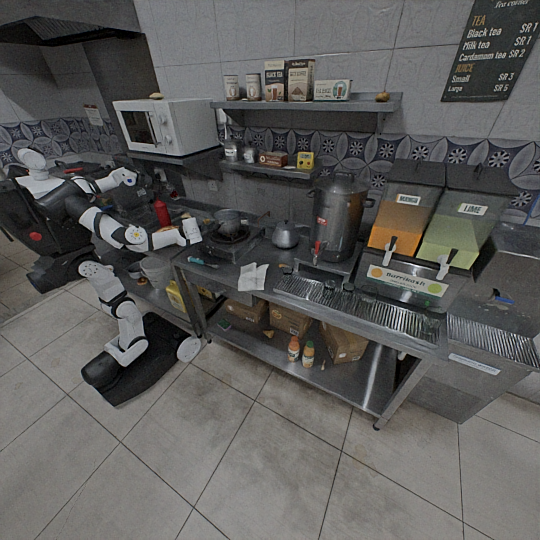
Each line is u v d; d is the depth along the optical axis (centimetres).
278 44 114.5
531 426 146.1
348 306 105.8
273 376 174.6
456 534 112.1
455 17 85.1
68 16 114.4
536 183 99.0
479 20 82.4
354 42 101.3
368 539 111.4
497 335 111.8
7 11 112.0
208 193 192.2
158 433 147.4
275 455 137.4
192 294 161.3
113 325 215.4
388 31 94.8
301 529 114.4
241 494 124.6
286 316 168.4
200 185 191.5
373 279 108.7
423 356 91.0
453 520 115.6
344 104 97.9
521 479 126.9
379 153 119.8
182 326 212.8
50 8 108.7
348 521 116.1
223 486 127.2
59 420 154.4
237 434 146.1
